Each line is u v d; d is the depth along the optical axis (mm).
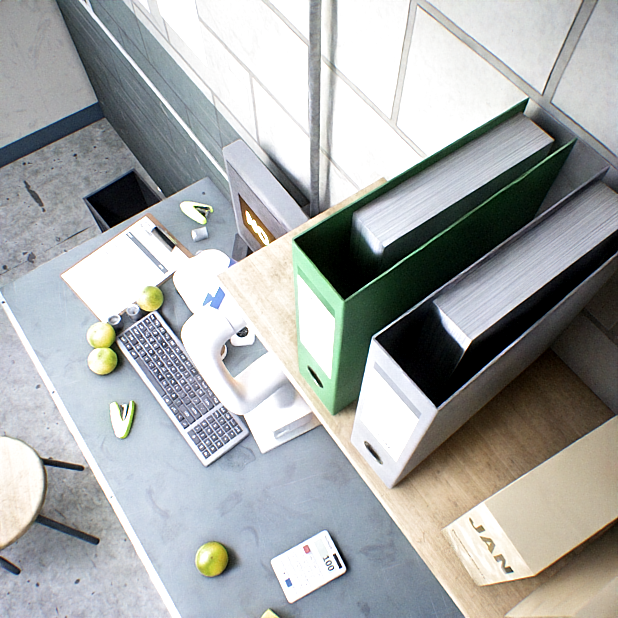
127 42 1856
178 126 1886
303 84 1024
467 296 519
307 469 1496
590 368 780
